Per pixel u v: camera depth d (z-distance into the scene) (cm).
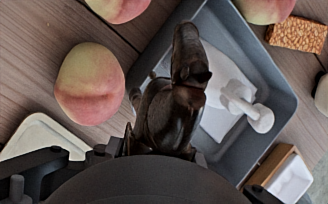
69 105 52.3
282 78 63.3
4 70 53.8
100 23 55.3
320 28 66.6
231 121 70.2
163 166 10.6
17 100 56.5
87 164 19.2
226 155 73.0
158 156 11.4
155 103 20.3
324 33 67.5
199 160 22.7
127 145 22.4
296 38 65.9
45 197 20.2
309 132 80.1
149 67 55.4
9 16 50.7
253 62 65.7
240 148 71.8
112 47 57.5
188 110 17.8
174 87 18.2
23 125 56.5
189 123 18.3
